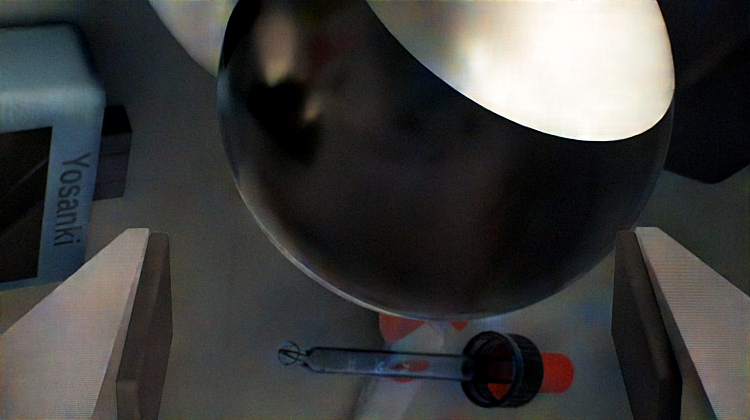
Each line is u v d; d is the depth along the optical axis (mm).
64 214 419
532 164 275
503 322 568
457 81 271
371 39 274
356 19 275
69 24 405
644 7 290
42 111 392
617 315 203
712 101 416
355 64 274
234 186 473
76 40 402
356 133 275
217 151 460
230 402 551
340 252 286
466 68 271
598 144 280
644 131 287
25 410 159
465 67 271
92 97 395
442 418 601
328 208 281
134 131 444
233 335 524
